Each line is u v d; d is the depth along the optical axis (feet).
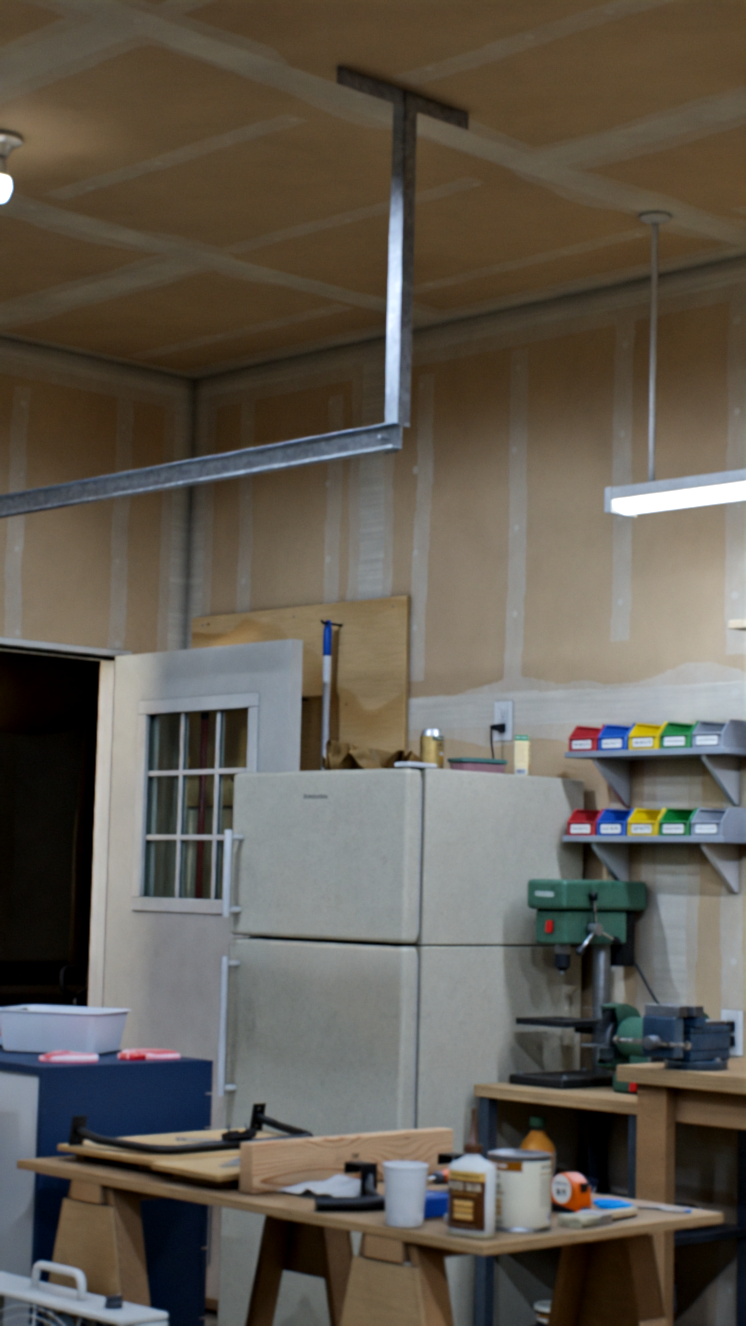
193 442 25.581
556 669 21.314
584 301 21.456
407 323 15.987
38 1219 15.286
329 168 17.933
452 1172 12.095
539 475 21.684
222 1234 20.399
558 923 19.510
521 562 21.757
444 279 21.132
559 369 21.614
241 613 24.624
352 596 23.447
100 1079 15.705
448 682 22.331
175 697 23.775
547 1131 20.161
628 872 20.460
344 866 19.653
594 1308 13.745
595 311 21.344
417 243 19.968
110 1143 14.572
